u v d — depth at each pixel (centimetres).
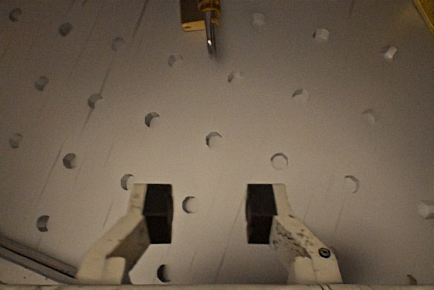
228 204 27.3
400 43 28.0
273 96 28.5
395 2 28.7
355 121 27.3
